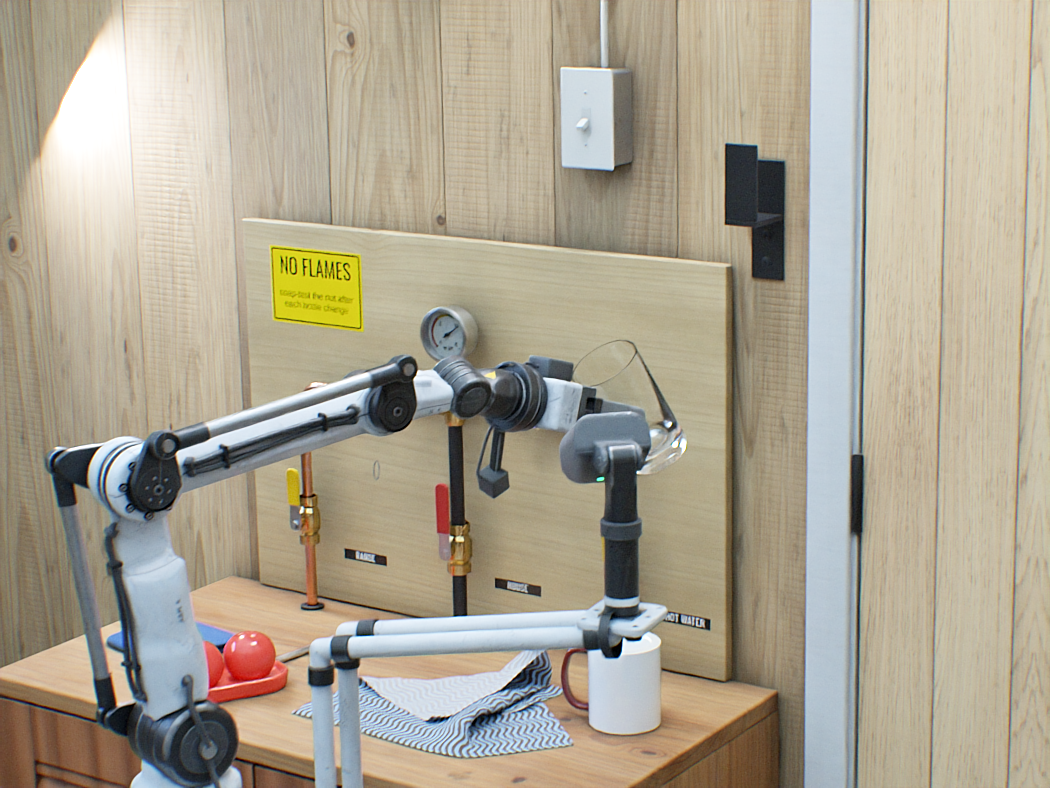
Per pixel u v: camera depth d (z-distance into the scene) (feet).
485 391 7.275
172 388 10.401
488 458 9.356
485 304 9.205
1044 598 8.190
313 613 9.838
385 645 6.333
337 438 7.009
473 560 9.509
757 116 8.436
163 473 6.577
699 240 8.683
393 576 9.773
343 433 7.001
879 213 8.246
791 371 8.575
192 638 6.793
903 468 8.401
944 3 7.943
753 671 8.944
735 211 8.320
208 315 10.184
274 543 10.124
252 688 8.865
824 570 8.617
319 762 6.486
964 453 8.250
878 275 8.298
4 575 11.310
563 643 6.151
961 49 7.942
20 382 10.961
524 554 9.352
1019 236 7.963
